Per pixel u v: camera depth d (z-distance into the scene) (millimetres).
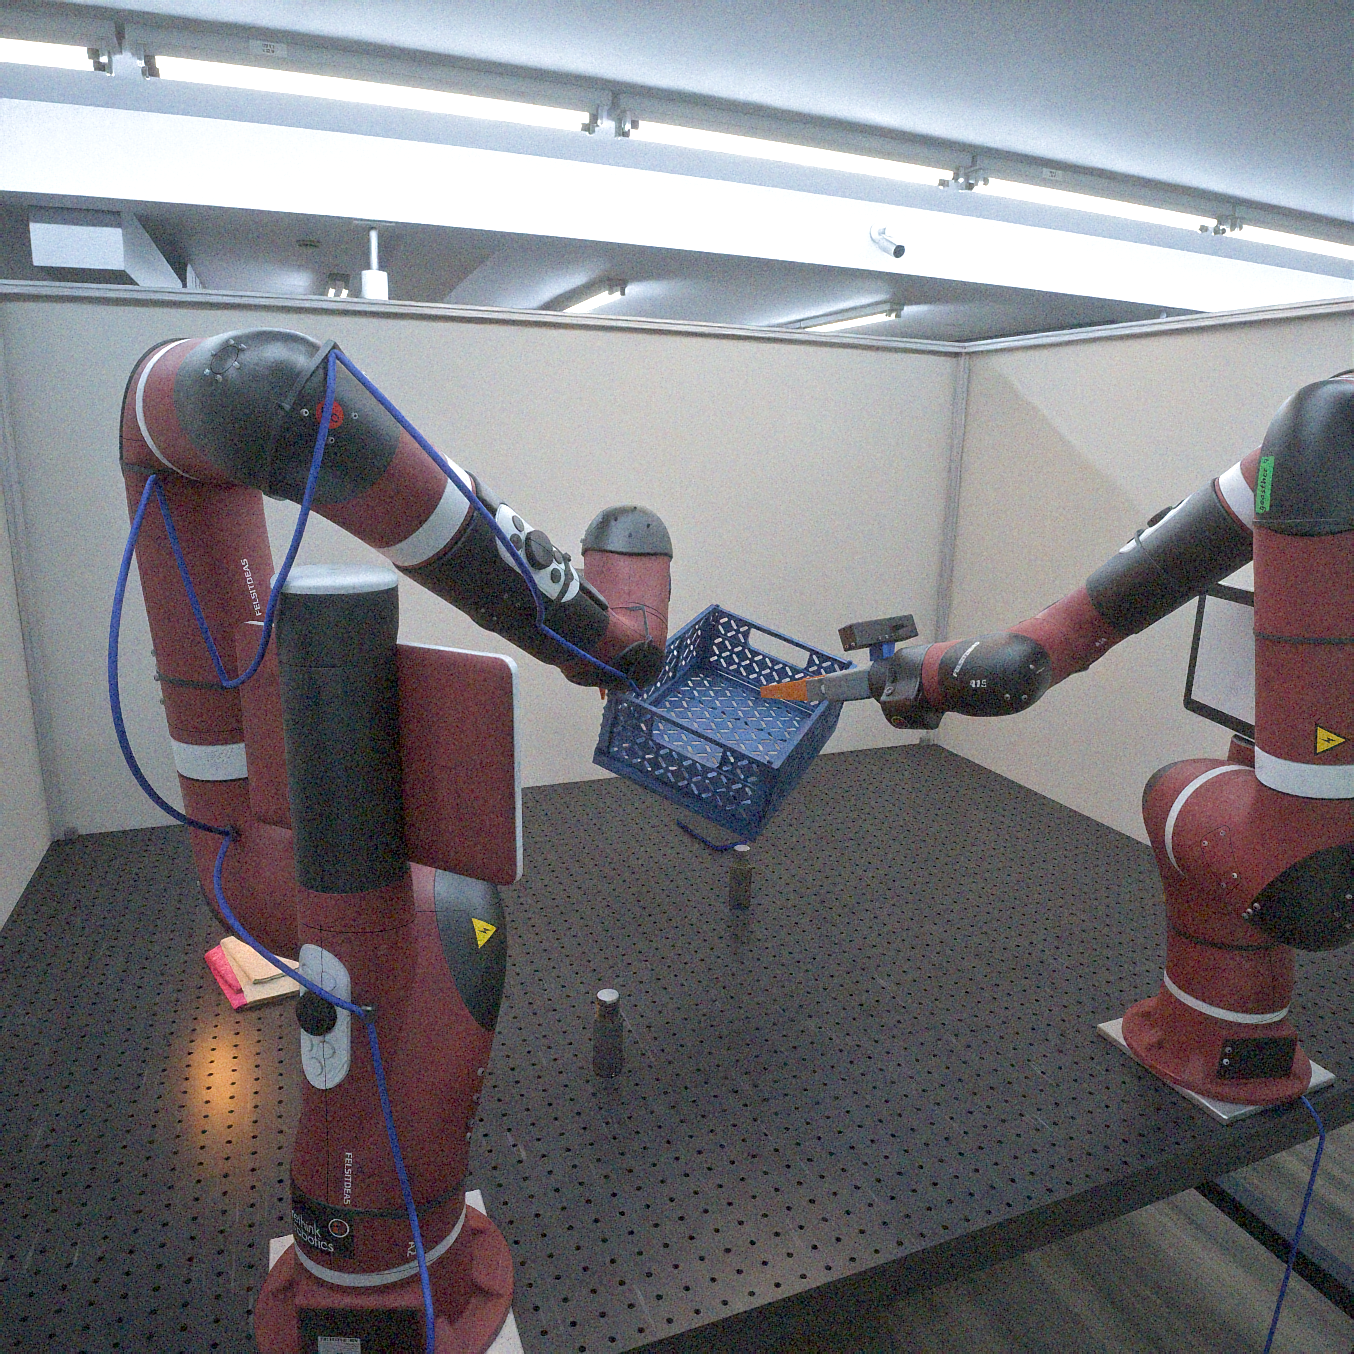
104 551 1607
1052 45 2315
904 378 2109
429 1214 703
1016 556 2045
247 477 611
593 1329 765
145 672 1674
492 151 3318
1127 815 1807
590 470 1893
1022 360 1984
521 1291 799
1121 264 4446
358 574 611
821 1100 1052
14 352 1492
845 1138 993
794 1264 833
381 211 3231
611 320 1824
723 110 2859
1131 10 2103
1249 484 920
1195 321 1573
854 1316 855
